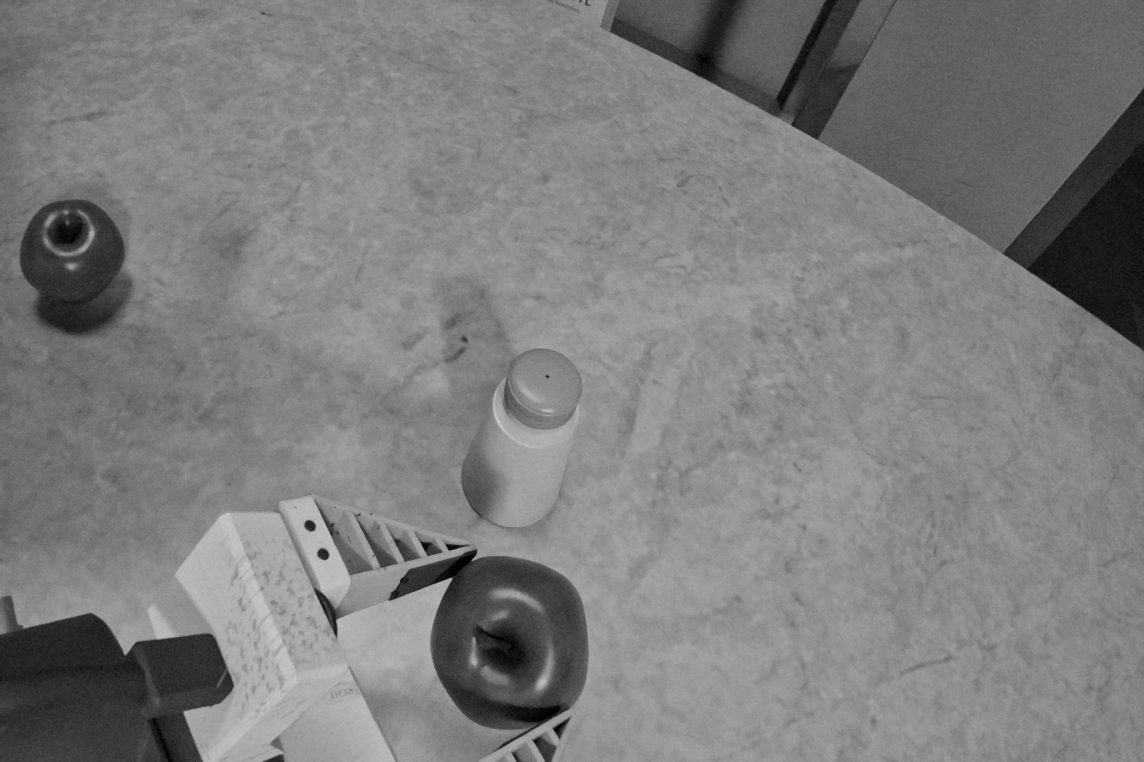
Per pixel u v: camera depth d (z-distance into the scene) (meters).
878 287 0.638
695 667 0.412
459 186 0.574
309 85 0.600
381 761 0.197
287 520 0.247
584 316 0.533
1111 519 0.562
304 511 0.251
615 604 0.422
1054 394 0.629
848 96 1.254
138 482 0.387
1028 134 1.141
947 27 1.086
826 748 0.401
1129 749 0.443
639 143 0.660
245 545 0.129
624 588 0.429
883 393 0.568
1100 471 0.591
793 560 0.466
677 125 0.691
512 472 0.389
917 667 0.444
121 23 0.594
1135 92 0.999
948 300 0.657
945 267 0.685
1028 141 1.149
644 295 0.558
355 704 0.205
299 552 0.243
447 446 0.451
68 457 0.382
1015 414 0.598
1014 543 0.520
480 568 0.275
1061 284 2.169
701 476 0.484
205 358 0.440
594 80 0.699
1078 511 0.557
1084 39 0.988
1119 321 2.166
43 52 0.552
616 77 0.711
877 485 0.516
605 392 0.501
